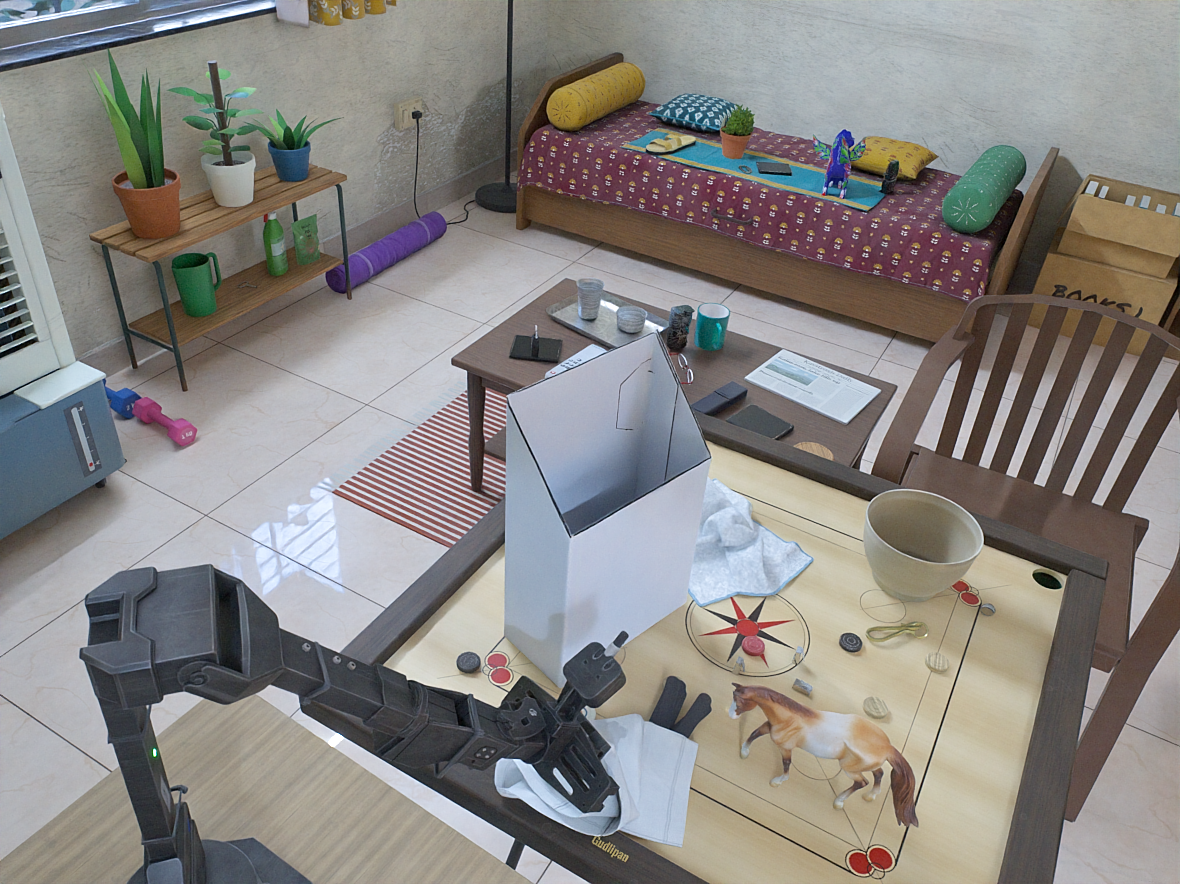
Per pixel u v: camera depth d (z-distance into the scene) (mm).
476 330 3219
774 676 1230
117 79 2474
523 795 1023
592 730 995
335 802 1032
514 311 3344
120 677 611
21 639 2031
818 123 3880
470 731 807
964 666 1266
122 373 2869
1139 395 1872
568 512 1213
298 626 2111
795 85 3851
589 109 3600
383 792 1045
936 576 1284
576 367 1078
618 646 909
